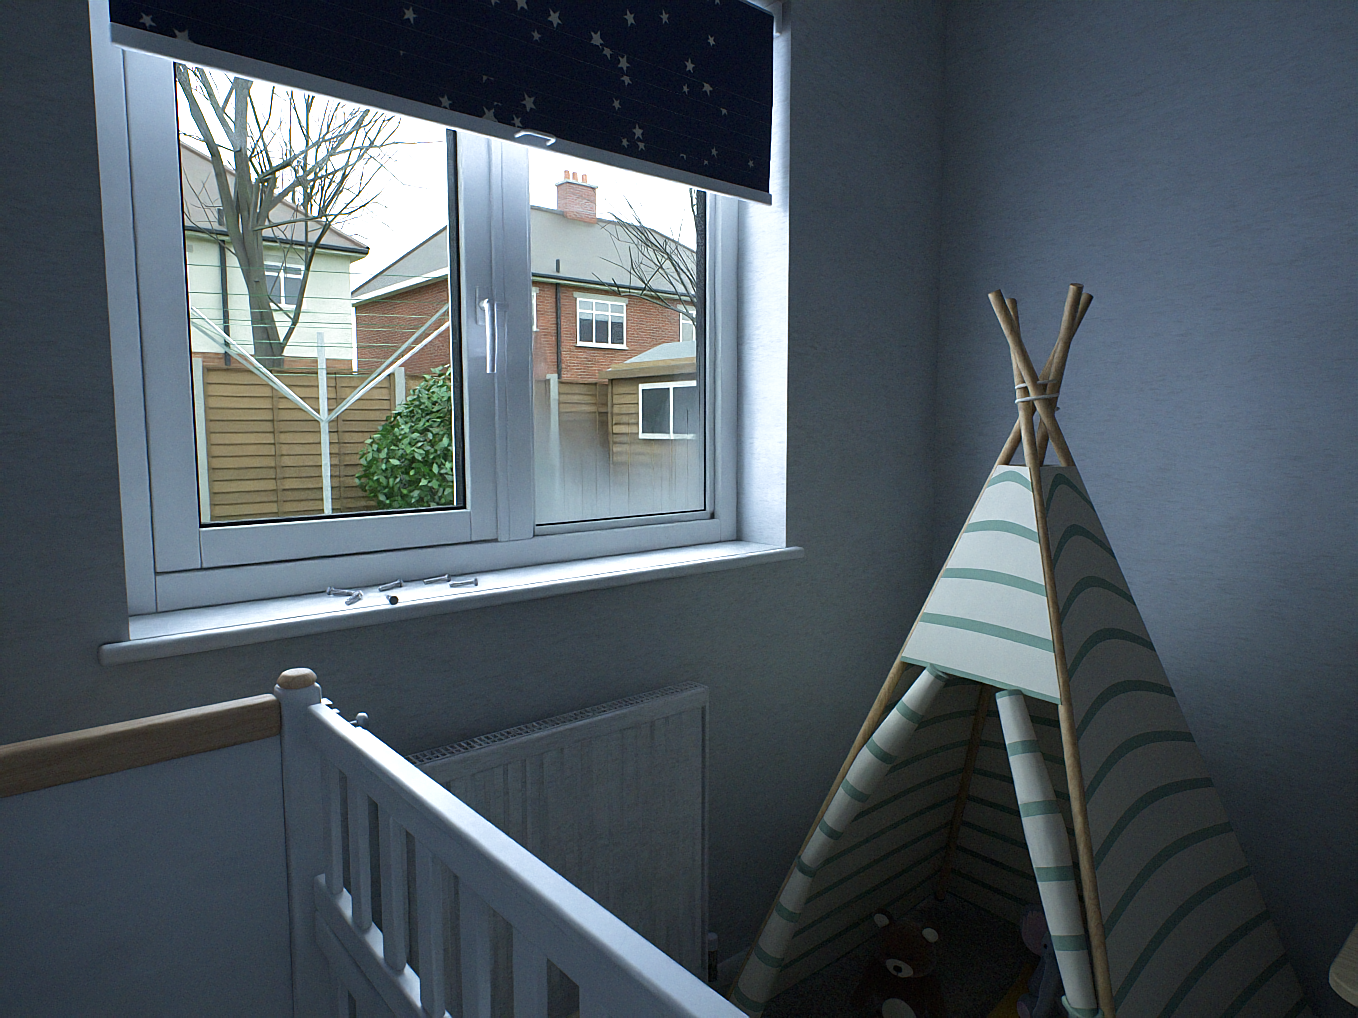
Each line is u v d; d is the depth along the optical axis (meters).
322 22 1.157
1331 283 1.521
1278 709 1.625
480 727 1.360
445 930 1.252
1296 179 1.551
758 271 1.822
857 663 2.010
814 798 1.939
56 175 0.956
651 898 1.526
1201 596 1.714
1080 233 1.852
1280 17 1.554
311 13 1.147
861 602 2.004
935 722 1.731
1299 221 1.551
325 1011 1.039
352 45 1.187
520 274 1.516
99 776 0.881
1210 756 1.720
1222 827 1.478
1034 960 1.927
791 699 1.861
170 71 1.157
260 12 1.108
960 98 2.049
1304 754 1.597
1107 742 1.324
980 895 2.069
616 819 1.452
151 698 1.054
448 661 1.315
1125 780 1.330
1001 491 1.470
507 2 1.329
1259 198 1.596
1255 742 1.658
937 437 2.156
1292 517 1.588
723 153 1.659
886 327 1.992
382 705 1.250
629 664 1.553
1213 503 1.687
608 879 1.458
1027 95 1.923
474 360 1.483
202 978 0.959
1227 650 1.685
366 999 0.890
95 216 0.982
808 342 1.814
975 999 1.798
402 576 1.411
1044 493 1.407
